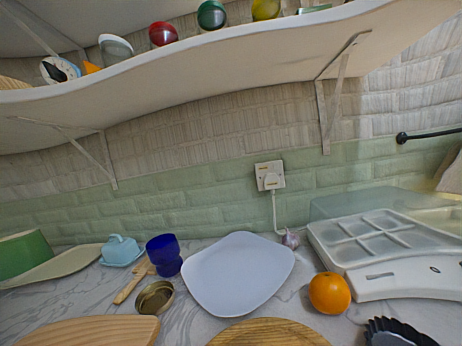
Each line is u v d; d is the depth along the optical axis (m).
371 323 0.178
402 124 0.422
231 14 0.391
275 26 0.199
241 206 0.519
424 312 0.192
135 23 0.388
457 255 0.225
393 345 0.166
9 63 0.466
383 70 0.396
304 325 0.192
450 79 0.391
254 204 0.514
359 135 0.443
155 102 0.395
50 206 0.588
